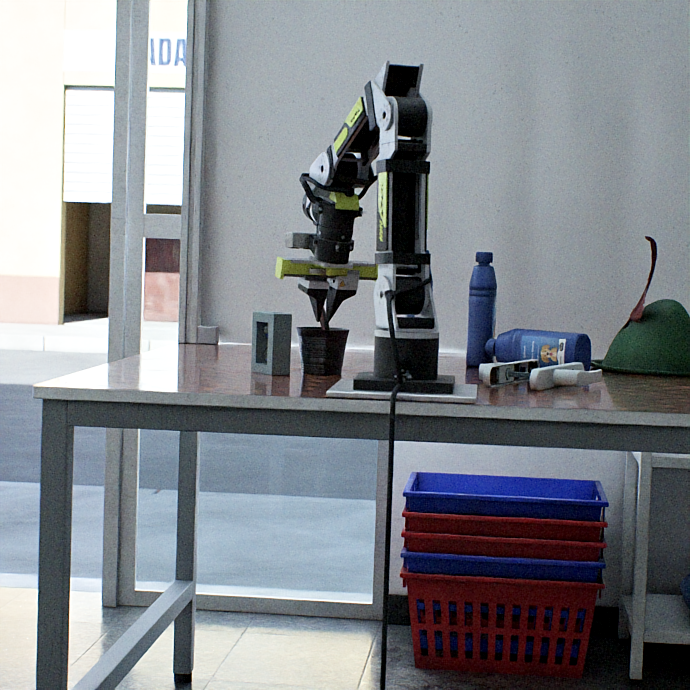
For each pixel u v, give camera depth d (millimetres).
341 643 3618
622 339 2846
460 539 3360
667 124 3140
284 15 3200
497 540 3352
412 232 2293
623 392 2410
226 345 3185
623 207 3163
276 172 3219
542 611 3373
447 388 2187
